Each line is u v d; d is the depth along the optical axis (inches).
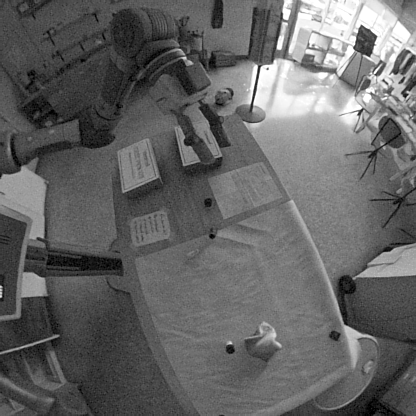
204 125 24.01
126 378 32.31
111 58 6.16
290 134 71.05
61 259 19.29
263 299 17.00
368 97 98.76
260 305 16.74
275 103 80.69
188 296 17.26
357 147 70.20
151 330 15.44
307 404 26.32
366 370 13.11
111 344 37.59
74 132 11.27
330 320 15.12
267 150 66.86
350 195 58.82
